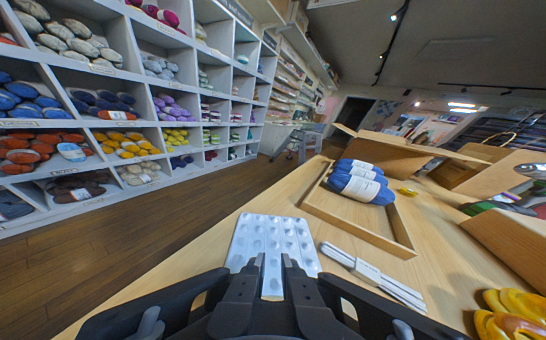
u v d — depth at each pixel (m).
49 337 0.436
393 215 0.292
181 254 0.164
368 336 0.053
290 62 2.031
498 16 1.298
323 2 1.174
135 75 0.696
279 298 0.141
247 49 1.236
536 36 1.440
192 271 0.150
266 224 0.225
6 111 0.530
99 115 0.738
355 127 7.747
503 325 0.130
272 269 0.163
